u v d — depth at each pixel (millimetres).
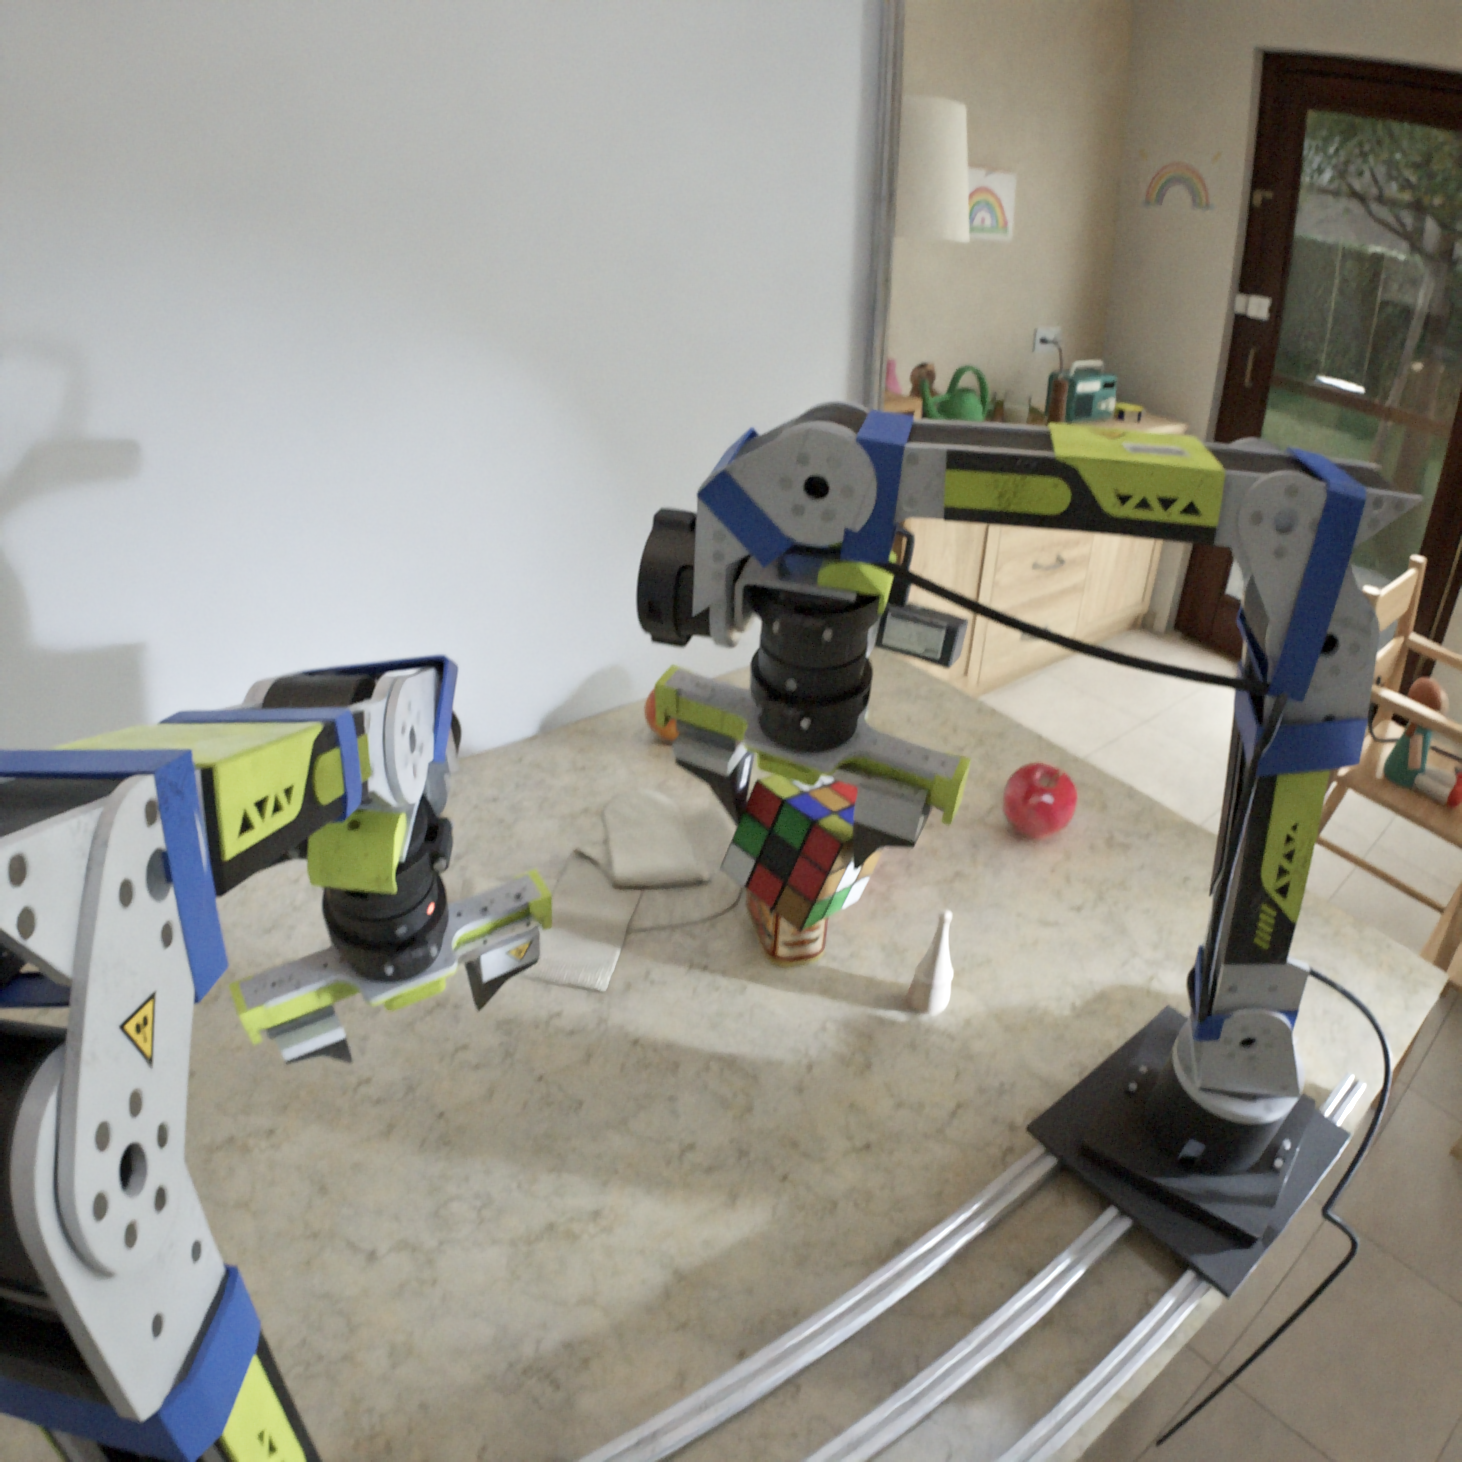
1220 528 371
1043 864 899
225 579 806
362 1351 472
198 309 688
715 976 770
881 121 987
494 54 726
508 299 851
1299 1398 1017
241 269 694
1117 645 3215
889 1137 629
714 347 1011
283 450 789
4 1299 156
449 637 977
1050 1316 500
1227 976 481
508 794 993
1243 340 2752
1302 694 384
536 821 952
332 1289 507
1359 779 1462
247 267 697
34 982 207
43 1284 135
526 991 749
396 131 714
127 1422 152
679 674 559
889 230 1055
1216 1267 493
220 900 824
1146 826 952
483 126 756
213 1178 567
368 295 771
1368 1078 640
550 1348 487
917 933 816
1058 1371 467
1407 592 1491
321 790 283
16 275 582
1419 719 1304
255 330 726
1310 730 394
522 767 1038
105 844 162
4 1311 153
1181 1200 529
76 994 151
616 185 858
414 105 711
